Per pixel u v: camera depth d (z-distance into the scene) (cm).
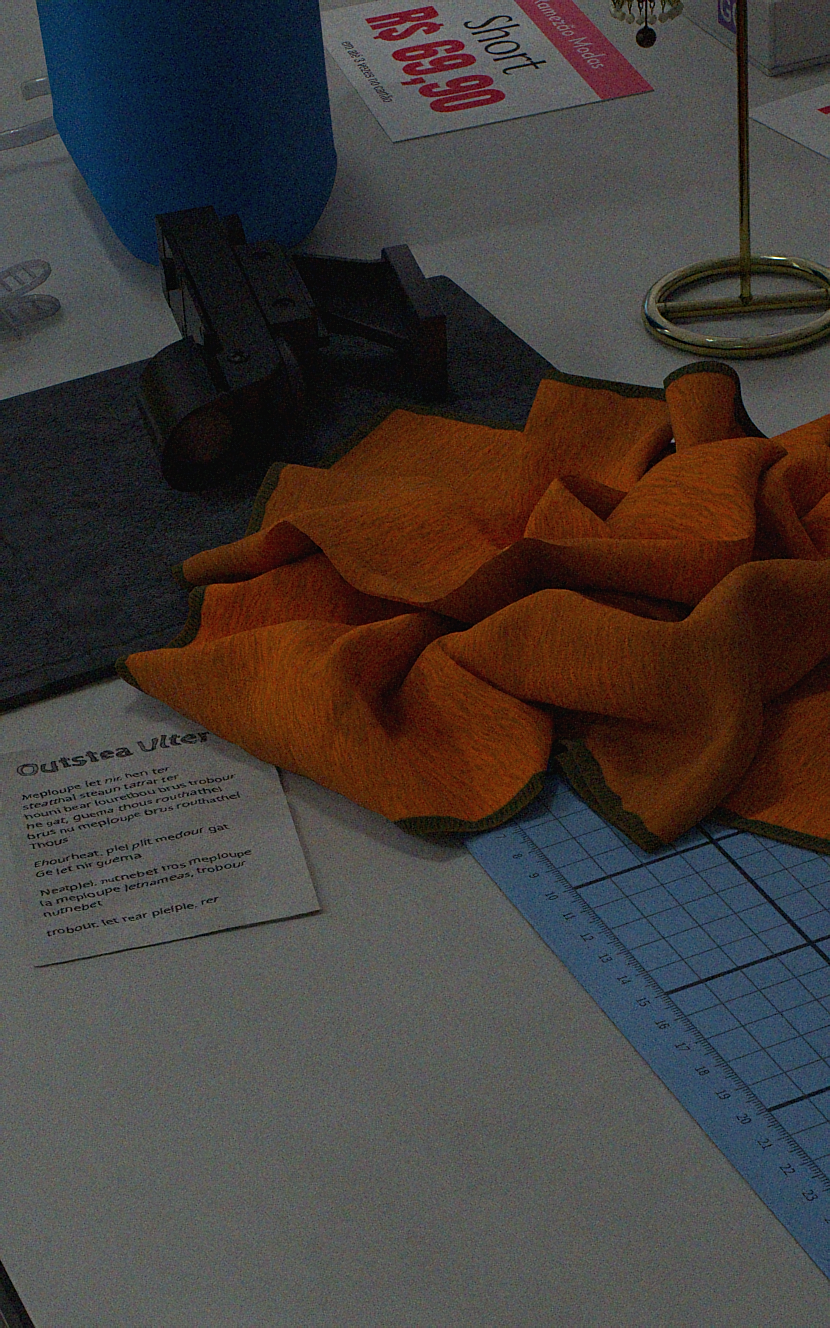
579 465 90.7
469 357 99.3
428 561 85.2
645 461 88.0
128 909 77.9
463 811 78.9
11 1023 74.8
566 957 74.0
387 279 97.9
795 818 77.2
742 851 76.6
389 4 125.8
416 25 123.7
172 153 103.6
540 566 82.7
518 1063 71.5
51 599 89.9
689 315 100.2
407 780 78.5
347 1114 70.7
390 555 85.0
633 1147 68.7
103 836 80.6
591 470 90.7
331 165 106.8
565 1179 68.1
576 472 90.6
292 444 95.8
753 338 97.5
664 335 98.8
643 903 75.4
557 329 101.1
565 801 79.2
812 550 83.0
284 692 80.5
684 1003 72.1
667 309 100.1
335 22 124.9
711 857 76.6
